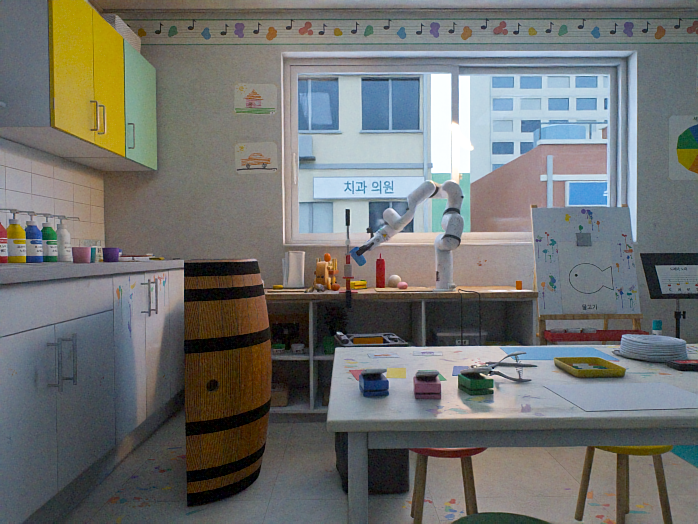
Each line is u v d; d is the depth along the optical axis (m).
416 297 2.904
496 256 3.446
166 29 3.390
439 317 3.432
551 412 1.081
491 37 3.415
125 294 2.325
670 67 3.433
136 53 3.054
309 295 2.896
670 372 1.426
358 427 1.042
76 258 2.122
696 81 3.436
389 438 1.096
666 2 3.324
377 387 1.212
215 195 3.416
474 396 1.204
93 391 2.025
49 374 1.727
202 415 1.948
